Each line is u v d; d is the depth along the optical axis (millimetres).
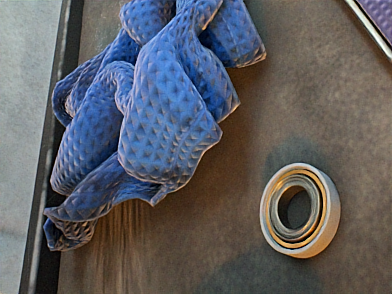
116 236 232
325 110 190
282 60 221
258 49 215
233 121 221
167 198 223
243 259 179
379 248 149
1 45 404
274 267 169
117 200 197
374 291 144
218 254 188
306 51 214
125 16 262
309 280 158
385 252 148
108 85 238
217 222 196
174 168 180
